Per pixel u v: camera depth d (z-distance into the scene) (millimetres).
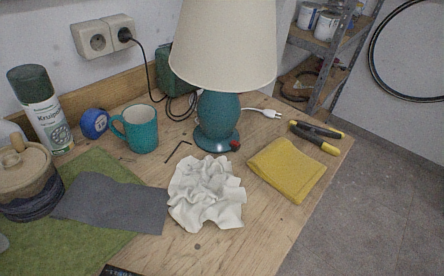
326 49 1239
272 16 442
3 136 483
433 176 1930
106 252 440
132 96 769
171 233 481
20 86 466
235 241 481
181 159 604
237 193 523
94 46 607
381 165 1962
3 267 408
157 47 794
